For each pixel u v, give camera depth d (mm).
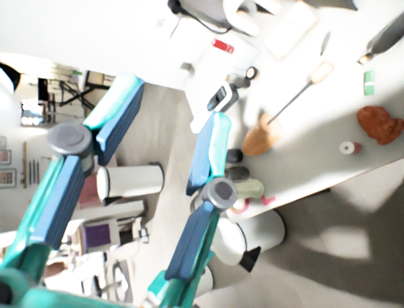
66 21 614
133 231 3540
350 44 454
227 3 529
